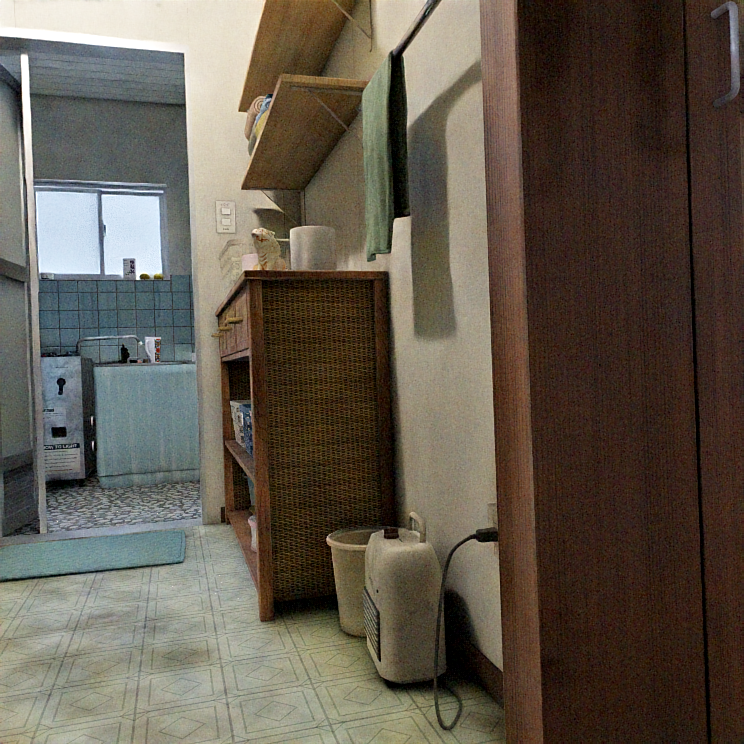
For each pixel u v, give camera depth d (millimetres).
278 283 1590
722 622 939
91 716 1164
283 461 1591
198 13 2597
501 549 944
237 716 1144
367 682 1248
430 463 1423
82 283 4137
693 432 926
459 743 1039
